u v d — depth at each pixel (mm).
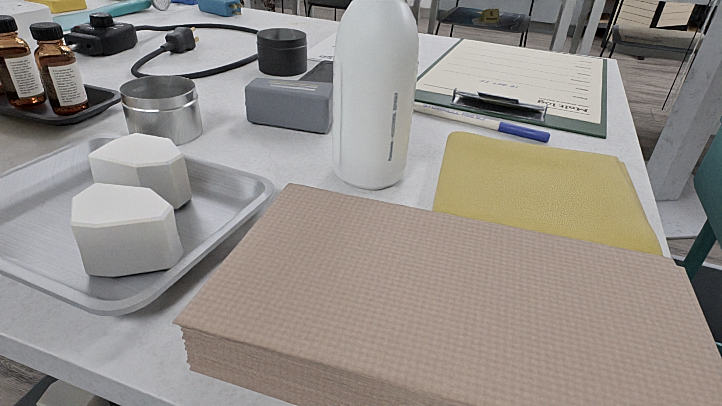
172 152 327
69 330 247
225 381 225
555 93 586
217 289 227
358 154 358
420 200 370
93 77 560
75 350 237
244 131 459
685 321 226
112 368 229
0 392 1025
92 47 607
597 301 234
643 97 2842
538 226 330
